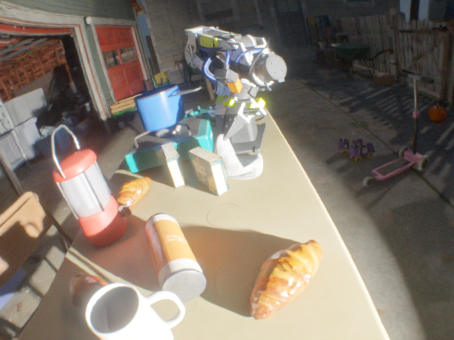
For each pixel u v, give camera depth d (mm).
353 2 6436
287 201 532
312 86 4147
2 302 1236
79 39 3590
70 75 6960
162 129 847
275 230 466
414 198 1381
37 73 6786
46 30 2873
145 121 792
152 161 784
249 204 552
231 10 7054
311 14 6666
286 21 6834
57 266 1539
